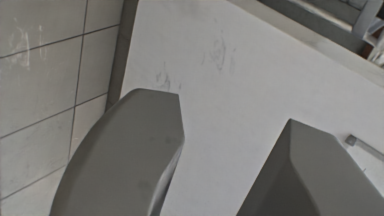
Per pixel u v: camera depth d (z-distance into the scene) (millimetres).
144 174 89
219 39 1441
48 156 1826
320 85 1277
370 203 102
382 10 1285
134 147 96
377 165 1246
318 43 1291
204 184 1738
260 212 121
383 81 1201
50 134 1754
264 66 1371
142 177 88
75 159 90
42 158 1801
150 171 90
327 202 97
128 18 1660
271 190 116
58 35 1483
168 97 121
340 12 1943
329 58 1232
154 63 1669
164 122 109
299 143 117
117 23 1694
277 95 1380
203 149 1671
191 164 1744
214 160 1656
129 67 1765
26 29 1361
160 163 94
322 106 1297
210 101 1562
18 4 1285
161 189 97
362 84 1199
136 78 1763
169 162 95
